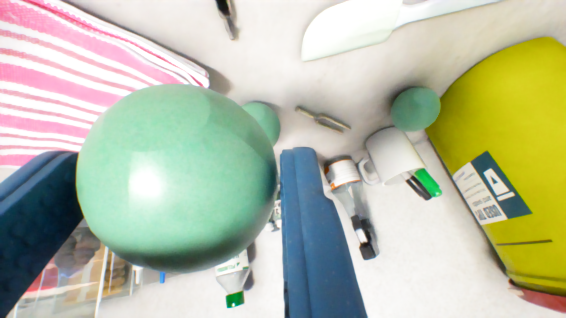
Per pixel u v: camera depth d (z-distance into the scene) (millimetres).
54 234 58
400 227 441
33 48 150
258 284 497
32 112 192
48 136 220
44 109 193
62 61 162
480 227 397
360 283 430
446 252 401
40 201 54
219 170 51
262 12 174
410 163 354
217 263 65
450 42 249
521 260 278
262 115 229
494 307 354
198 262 58
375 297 413
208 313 512
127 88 194
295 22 188
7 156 220
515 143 254
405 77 285
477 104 288
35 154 233
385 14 190
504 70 268
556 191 225
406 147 370
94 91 189
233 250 62
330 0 178
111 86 188
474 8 216
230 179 52
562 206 221
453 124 330
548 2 231
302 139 364
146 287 597
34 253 53
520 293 285
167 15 161
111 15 153
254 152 59
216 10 166
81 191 50
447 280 386
